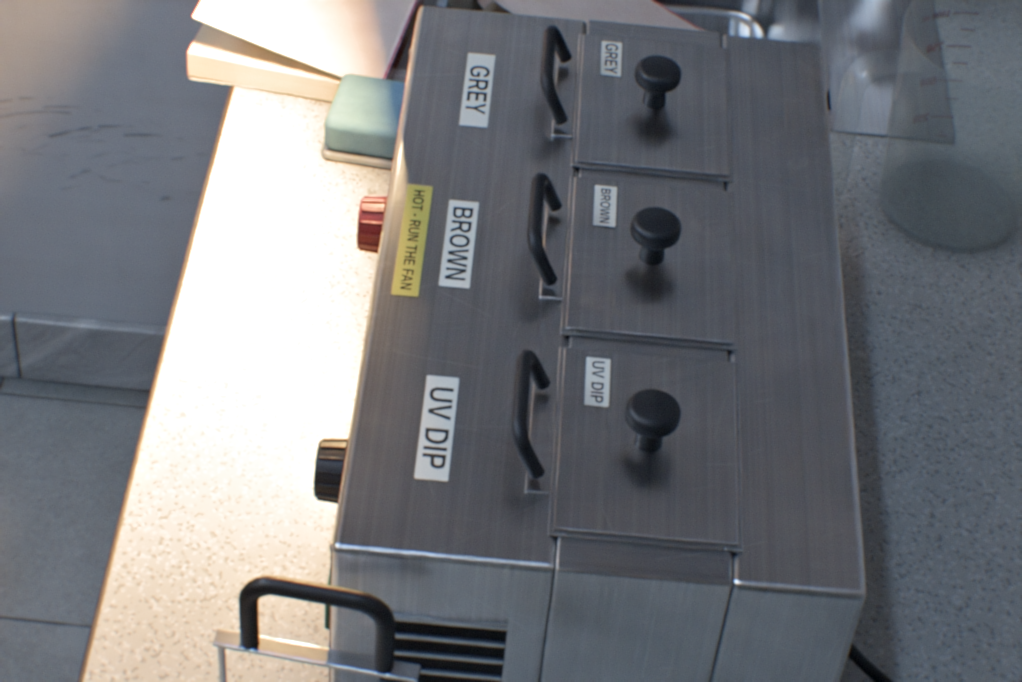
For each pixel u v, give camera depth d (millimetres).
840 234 1408
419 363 1057
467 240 1126
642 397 1009
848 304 1358
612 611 985
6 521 2314
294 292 1329
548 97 1183
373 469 1003
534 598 982
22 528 2308
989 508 1236
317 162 1424
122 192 2281
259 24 1463
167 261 2347
